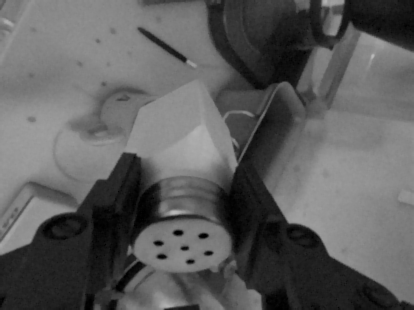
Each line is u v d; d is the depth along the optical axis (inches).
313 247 2.78
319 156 21.97
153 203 3.46
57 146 12.38
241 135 15.31
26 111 11.16
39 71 11.10
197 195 3.48
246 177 3.87
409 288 15.71
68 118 12.39
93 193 3.28
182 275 16.46
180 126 4.40
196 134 4.07
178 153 3.97
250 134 14.68
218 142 4.60
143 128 5.10
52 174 12.55
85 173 13.67
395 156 18.48
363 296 2.40
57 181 12.80
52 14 10.89
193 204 3.27
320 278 2.28
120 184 3.01
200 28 16.32
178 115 4.78
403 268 16.19
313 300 2.05
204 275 24.00
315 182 21.45
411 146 18.08
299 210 21.50
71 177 13.22
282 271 2.78
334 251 18.89
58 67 11.55
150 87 14.98
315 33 13.91
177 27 15.17
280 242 2.78
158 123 4.94
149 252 3.57
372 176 18.97
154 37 14.06
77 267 1.97
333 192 20.30
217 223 3.31
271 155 18.16
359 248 17.99
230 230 3.46
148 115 5.51
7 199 11.53
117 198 2.82
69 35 11.51
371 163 19.30
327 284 2.22
